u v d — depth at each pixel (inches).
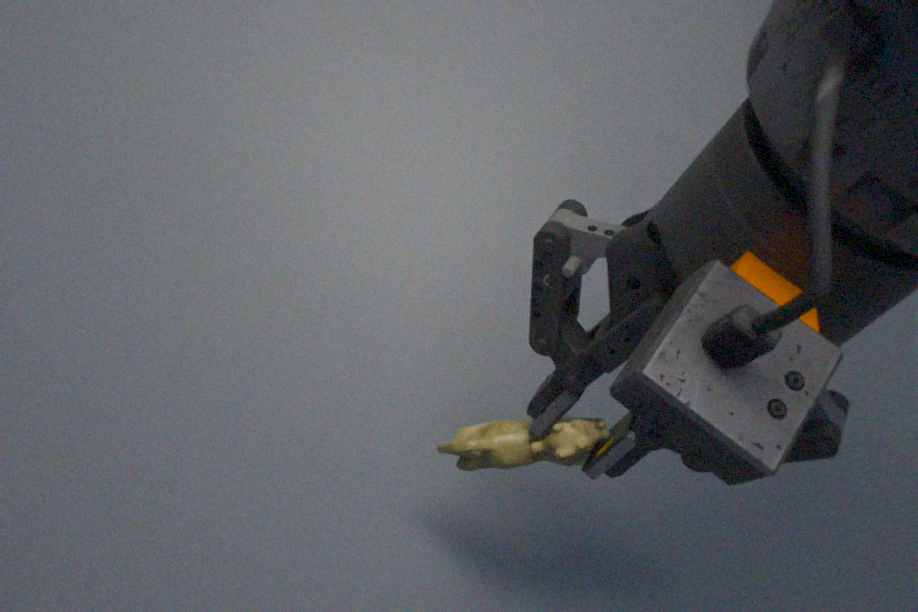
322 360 20.94
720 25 22.60
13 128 21.94
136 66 22.27
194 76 22.24
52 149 21.85
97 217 21.54
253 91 22.18
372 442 20.59
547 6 22.67
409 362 20.94
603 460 14.56
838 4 8.21
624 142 22.00
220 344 20.99
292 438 20.59
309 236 21.50
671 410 8.79
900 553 20.24
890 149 8.16
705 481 20.49
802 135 8.77
